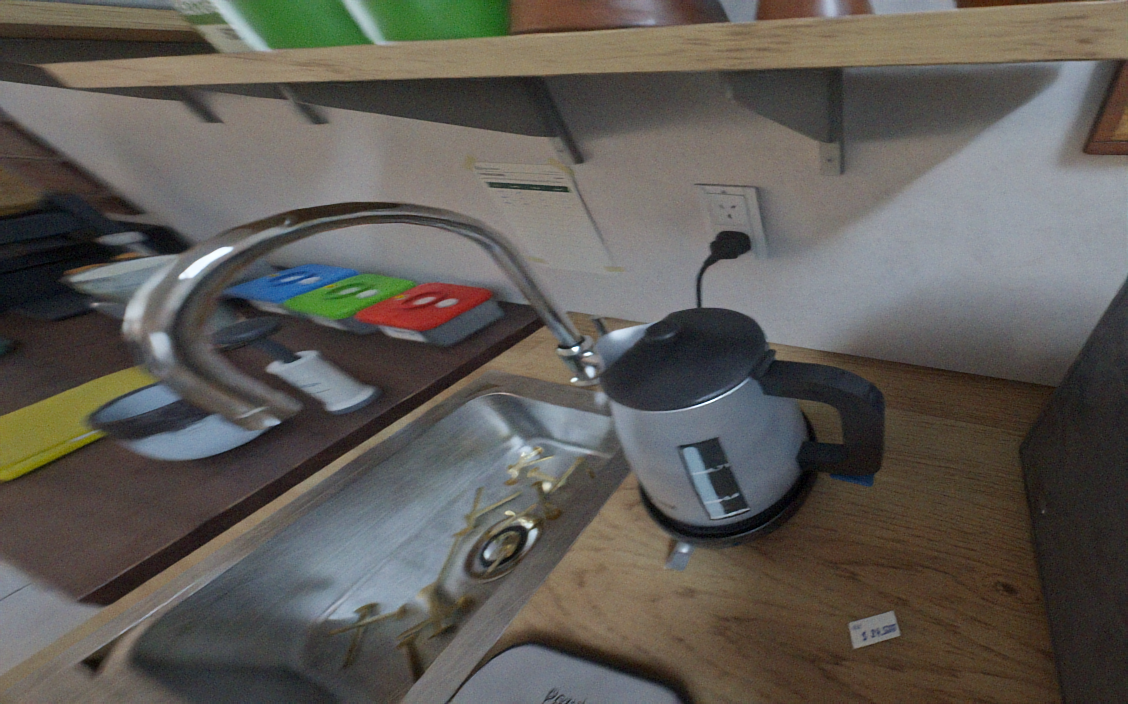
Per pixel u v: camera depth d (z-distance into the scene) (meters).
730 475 0.270
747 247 0.431
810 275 0.461
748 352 0.264
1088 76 0.268
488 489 0.489
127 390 0.500
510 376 0.516
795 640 0.272
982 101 0.294
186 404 0.383
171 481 0.393
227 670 0.306
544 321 0.435
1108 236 0.338
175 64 0.211
